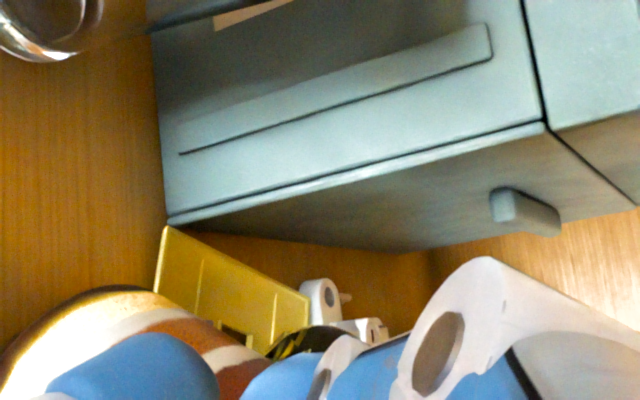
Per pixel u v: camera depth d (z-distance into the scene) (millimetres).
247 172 310
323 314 407
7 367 199
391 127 278
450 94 268
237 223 340
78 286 278
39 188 272
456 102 267
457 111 266
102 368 105
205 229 344
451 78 269
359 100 287
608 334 54
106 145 308
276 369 96
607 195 401
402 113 277
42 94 283
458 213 395
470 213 400
